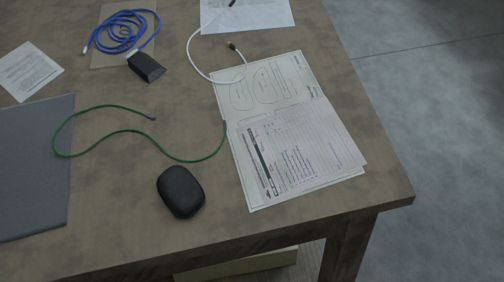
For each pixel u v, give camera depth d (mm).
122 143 962
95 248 796
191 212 827
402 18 2804
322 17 1272
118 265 776
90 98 1057
